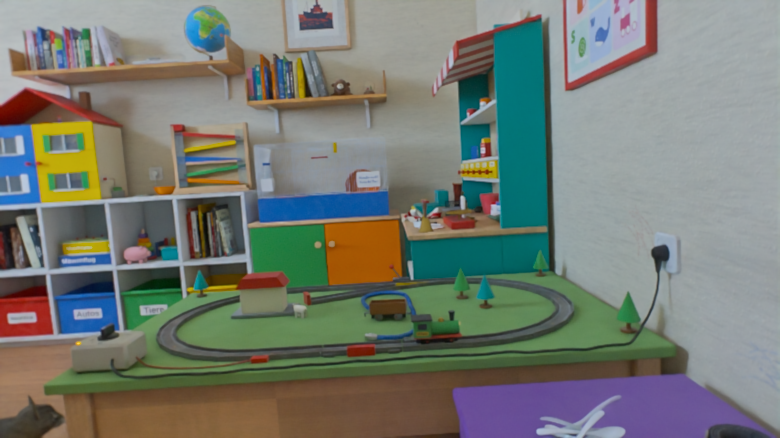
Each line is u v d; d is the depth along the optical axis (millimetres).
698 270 951
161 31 2937
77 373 1036
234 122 2995
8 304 2699
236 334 1242
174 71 2793
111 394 1033
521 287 1516
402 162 3028
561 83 1617
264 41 2948
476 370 1035
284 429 1044
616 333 1085
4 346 2738
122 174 2937
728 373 882
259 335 1223
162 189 2851
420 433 1048
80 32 2825
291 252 2609
